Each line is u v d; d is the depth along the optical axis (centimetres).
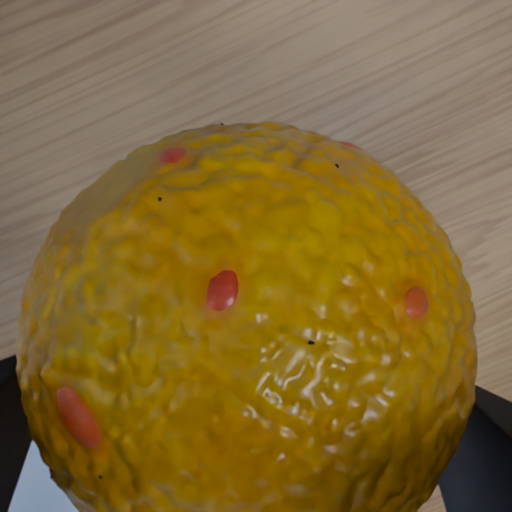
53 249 8.7
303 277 7.9
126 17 19.1
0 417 9.7
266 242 7.9
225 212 8.0
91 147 20.6
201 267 7.8
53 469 8.8
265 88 20.6
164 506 8.0
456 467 10.6
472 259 24.6
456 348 8.6
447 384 8.5
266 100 20.8
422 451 8.4
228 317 7.7
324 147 8.9
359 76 20.9
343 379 7.8
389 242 8.4
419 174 22.7
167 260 7.9
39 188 20.9
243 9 19.5
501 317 26.0
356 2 19.9
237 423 7.6
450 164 22.8
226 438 7.7
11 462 10.3
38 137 20.2
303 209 8.1
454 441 9.0
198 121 20.8
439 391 8.4
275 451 7.7
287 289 7.8
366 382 7.9
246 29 19.8
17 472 10.6
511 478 9.2
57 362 8.2
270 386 7.6
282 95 20.8
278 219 8.0
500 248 24.6
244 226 7.9
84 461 8.3
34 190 20.9
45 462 8.8
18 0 18.5
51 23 18.9
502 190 23.5
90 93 19.9
